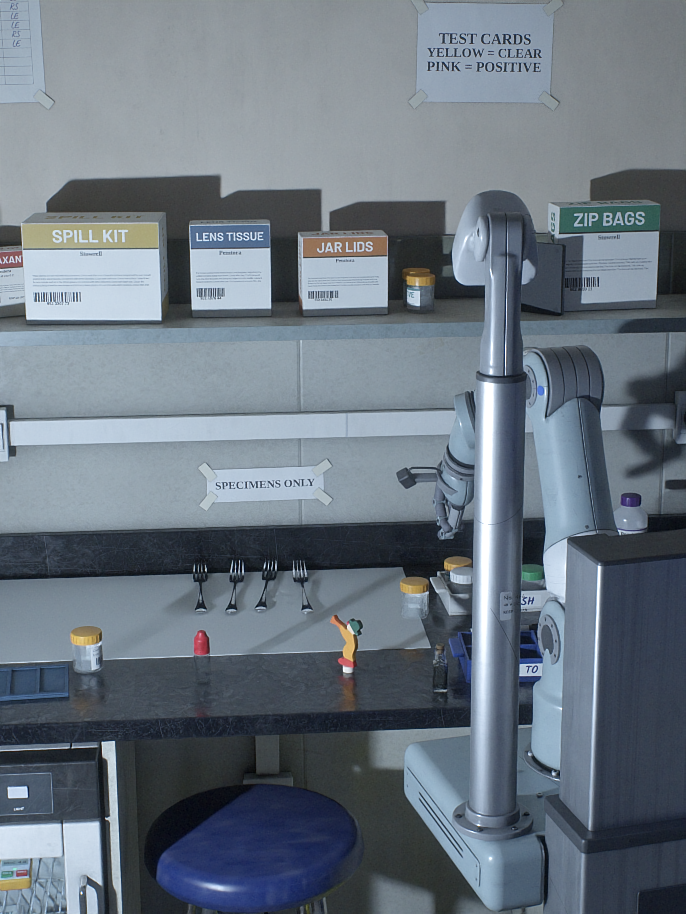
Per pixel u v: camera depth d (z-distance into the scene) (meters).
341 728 2.258
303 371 2.745
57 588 2.720
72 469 2.756
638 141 2.700
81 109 2.616
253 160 2.657
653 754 1.774
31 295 2.521
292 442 2.775
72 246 2.502
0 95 2.599
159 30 2.595
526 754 2.064
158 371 2.726
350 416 2.752
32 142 2.622
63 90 2.606
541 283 2.586
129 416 2.740
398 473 2.350
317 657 2.437
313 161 2.666
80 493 2.767
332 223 2.693
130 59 2.602
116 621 2.576
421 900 3.012
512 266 1.719
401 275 2.718
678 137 2.704
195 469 2.773
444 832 1.969
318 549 2.806
